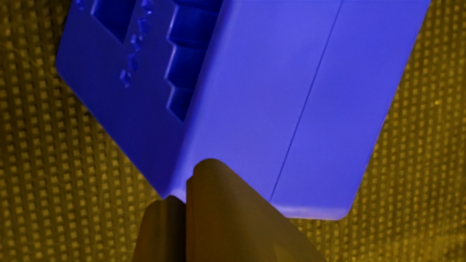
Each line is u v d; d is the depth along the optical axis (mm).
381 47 133
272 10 123
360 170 140
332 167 137
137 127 138
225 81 125
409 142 213
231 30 122
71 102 173
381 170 213
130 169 184
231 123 127
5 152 171
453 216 228
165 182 129
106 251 189
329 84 131
